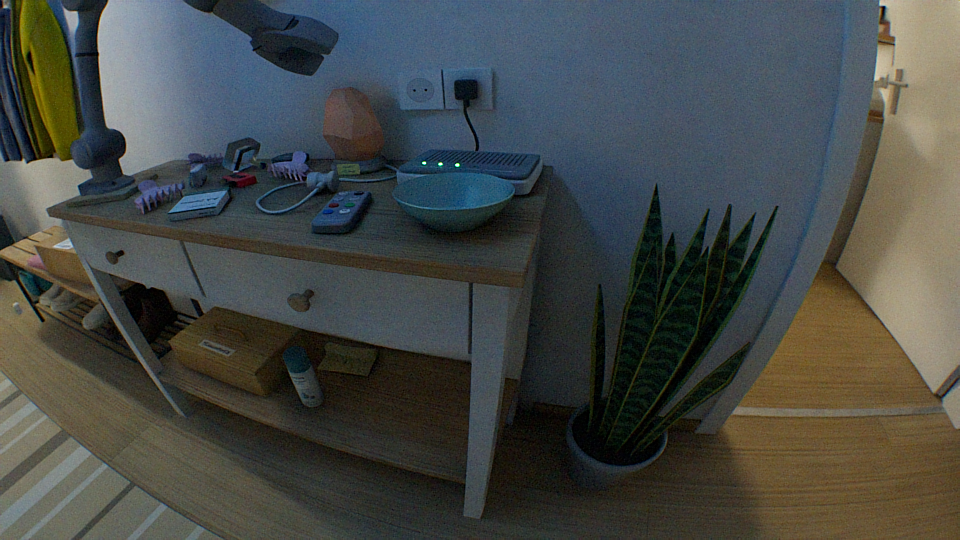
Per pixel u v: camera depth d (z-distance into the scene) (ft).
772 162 1.761
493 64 2.122
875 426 2.109
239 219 1.786
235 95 2.844
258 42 2.004
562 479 2.635
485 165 1.916
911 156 2.945
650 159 2.048
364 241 1.477
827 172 1.596
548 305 2.759
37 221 5.676
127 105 3.352
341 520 2.450
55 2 3.094
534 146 2.271
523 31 1.970
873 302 3.552
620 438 2.204
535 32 1.951
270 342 3.101
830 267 4.701
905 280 2.975
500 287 1.327
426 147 2.521
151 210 2.033
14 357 4.152
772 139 1.708
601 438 2.409
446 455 2.339
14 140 3.904
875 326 3.289
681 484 2.338
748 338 2.273
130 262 2.220
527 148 2.292
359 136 2.216
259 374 2.823
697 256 1.821
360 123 2.208
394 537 2.297
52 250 3.348
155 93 3.140
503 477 2.737
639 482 2.458
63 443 2.926
